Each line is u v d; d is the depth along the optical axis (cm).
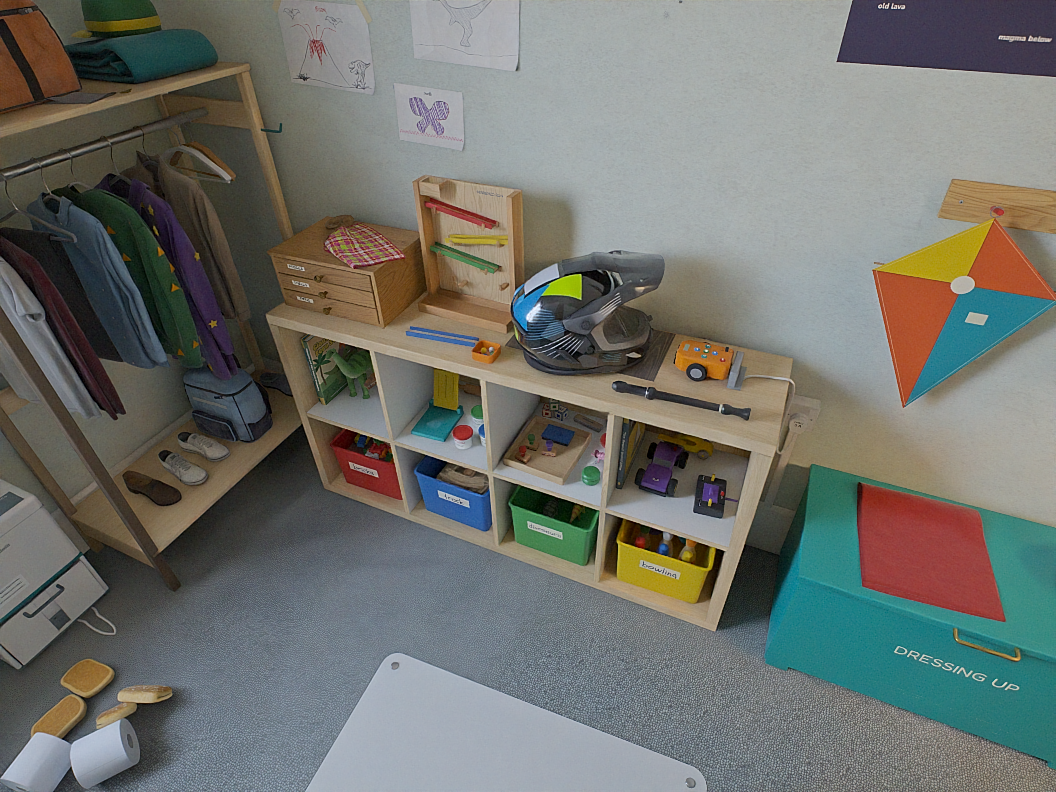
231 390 207.3
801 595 148.9
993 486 158.0
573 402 149.7
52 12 161.5
